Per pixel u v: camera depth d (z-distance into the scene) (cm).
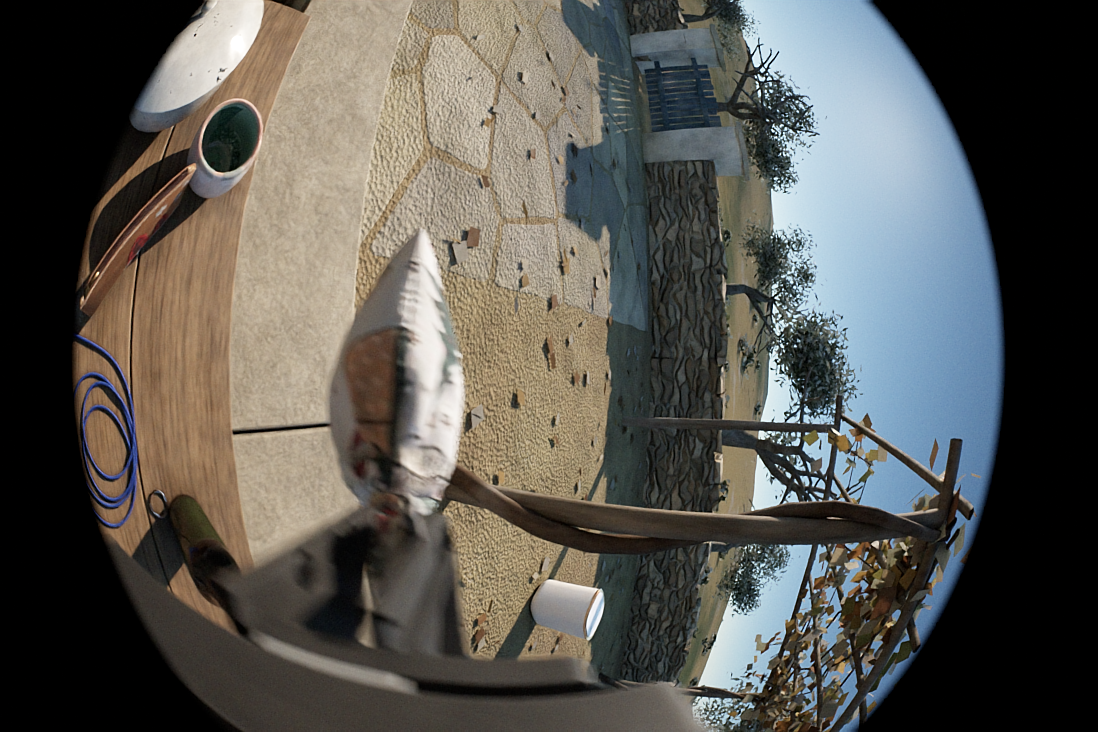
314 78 53.1
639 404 476.8
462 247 190.8
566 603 243.7
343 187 64.6
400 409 13.4
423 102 160.4
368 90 65.6
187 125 23.5
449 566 9.9
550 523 153.4
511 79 224.0
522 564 247.4
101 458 15.4
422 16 147.8
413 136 157.6
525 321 247.4
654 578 511.5
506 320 229.4
